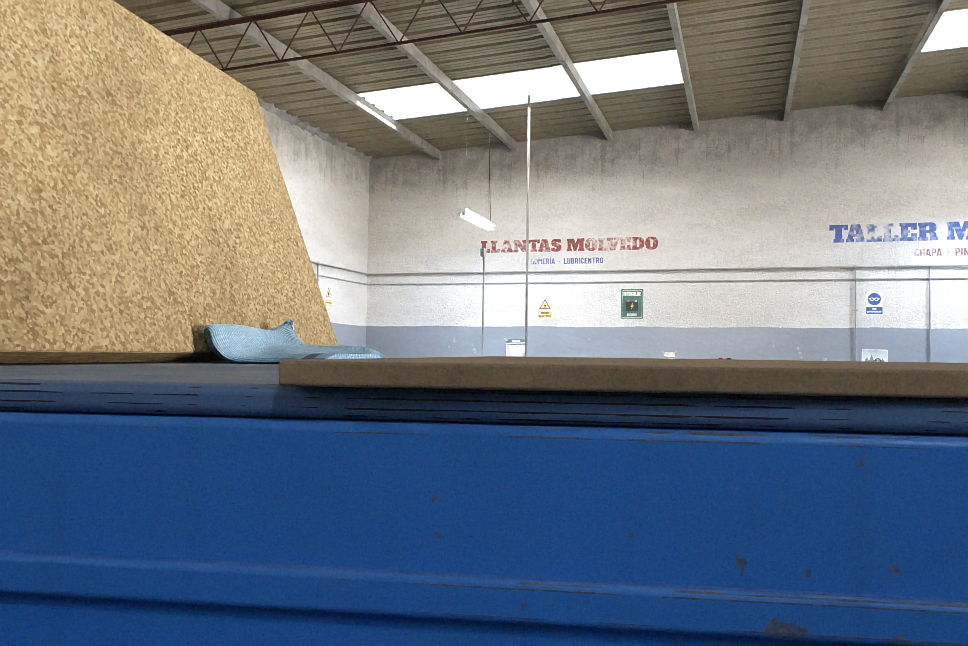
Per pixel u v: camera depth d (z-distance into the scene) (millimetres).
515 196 11876
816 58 8990
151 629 202
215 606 200
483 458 192
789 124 10870
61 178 439
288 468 199
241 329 543
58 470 207
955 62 9317
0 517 209
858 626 176
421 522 194
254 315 598
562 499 190
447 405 194
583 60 8846
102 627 204
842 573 181
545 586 186
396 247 12362
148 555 203
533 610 186
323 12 7378
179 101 604
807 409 183
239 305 582
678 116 10957
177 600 198
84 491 206
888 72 9543
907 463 179
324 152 11195
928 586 178
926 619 174
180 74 622
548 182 11748
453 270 12098
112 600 204
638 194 11387
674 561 186
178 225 539
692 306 11132
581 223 11594
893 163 10504
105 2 551
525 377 186
